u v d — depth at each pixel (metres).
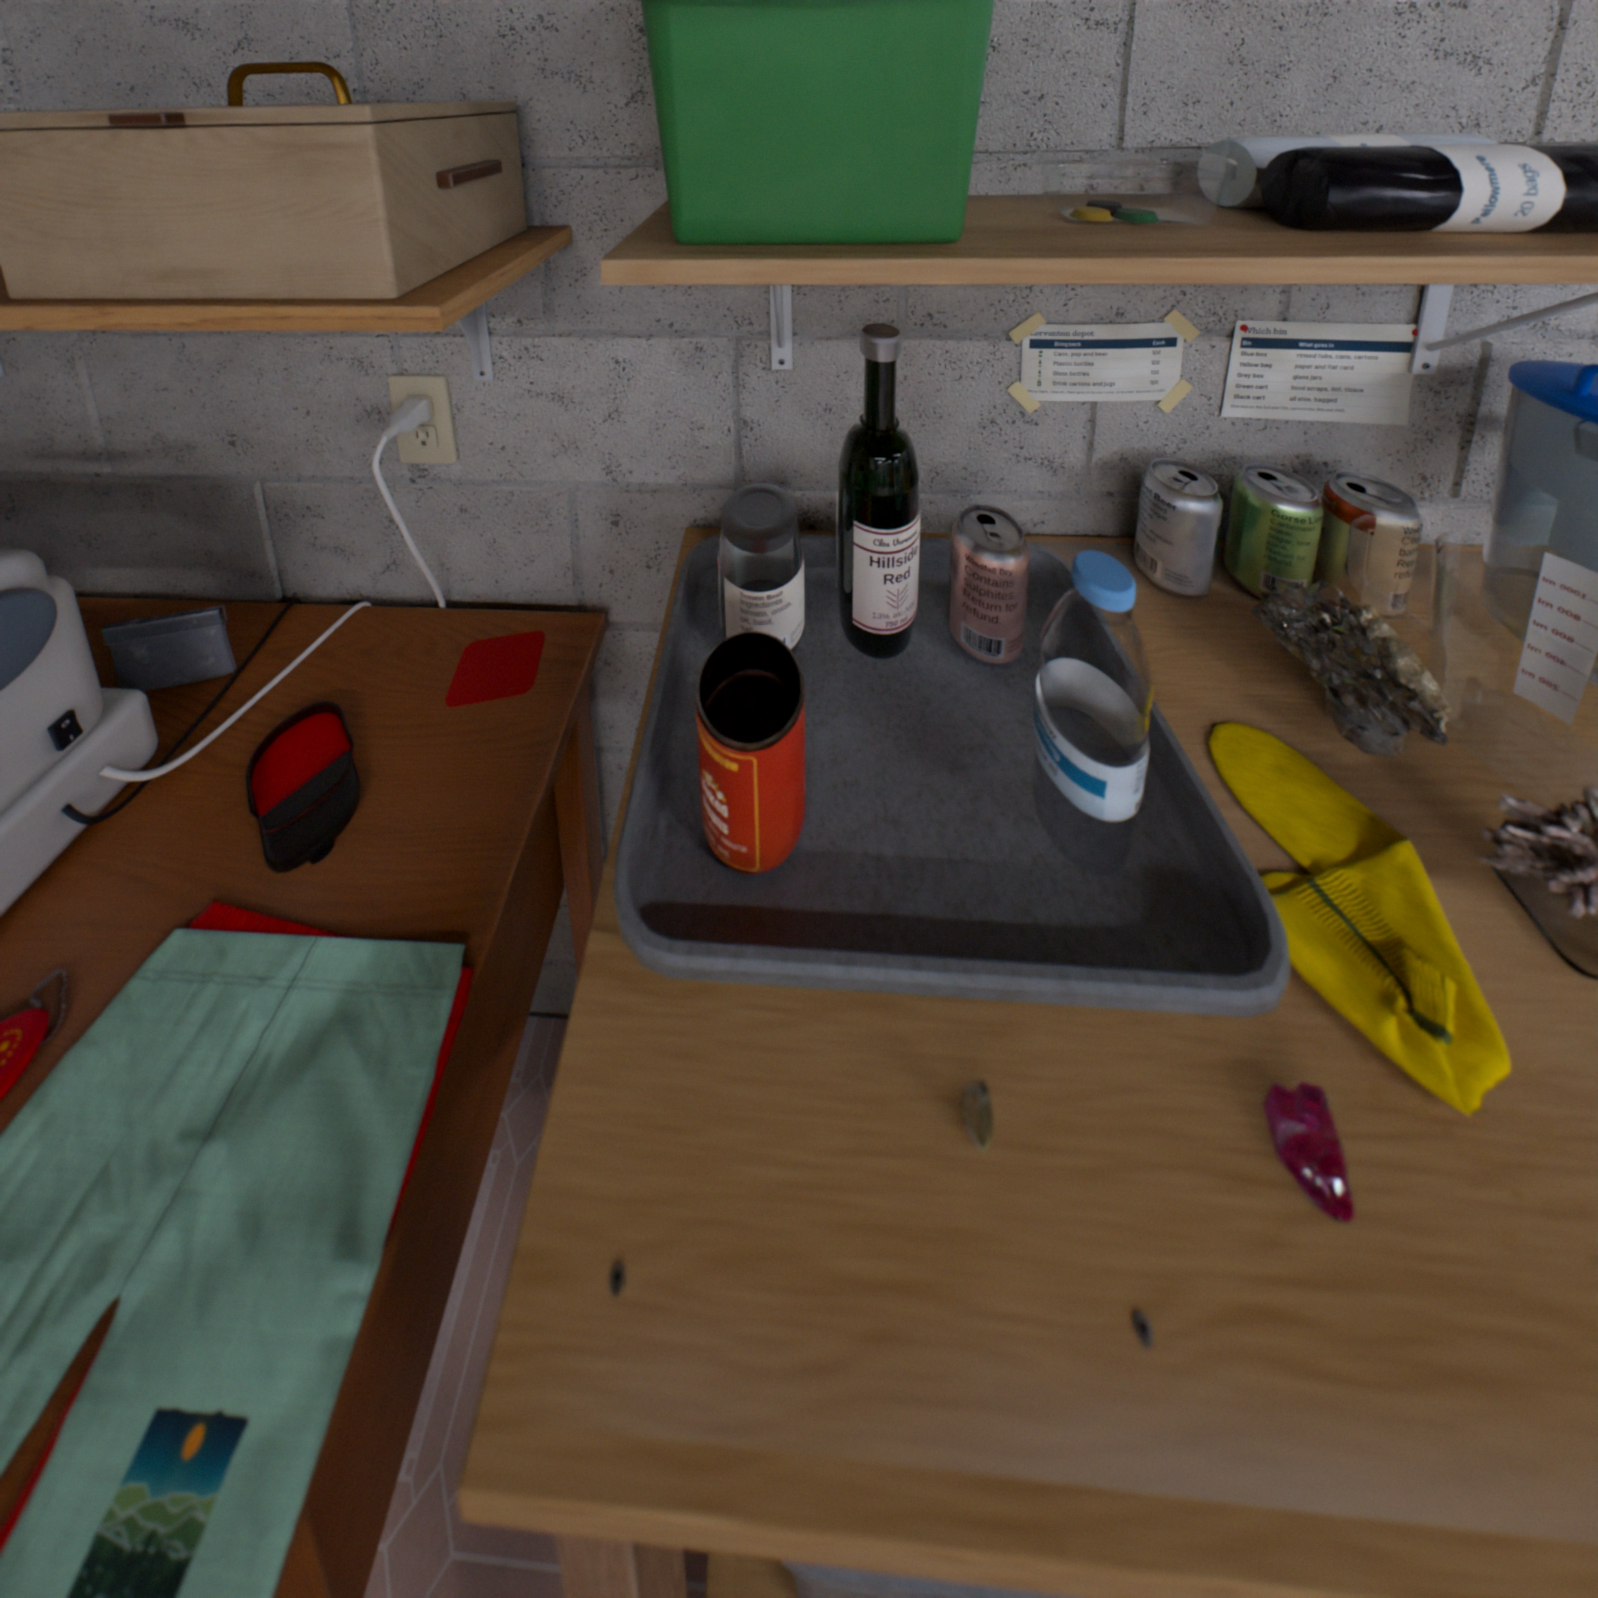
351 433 0.659
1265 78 0.535
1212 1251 0.242
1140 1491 0.201
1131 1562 0.192
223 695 0.578
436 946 0.401
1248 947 0.319
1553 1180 0.257
